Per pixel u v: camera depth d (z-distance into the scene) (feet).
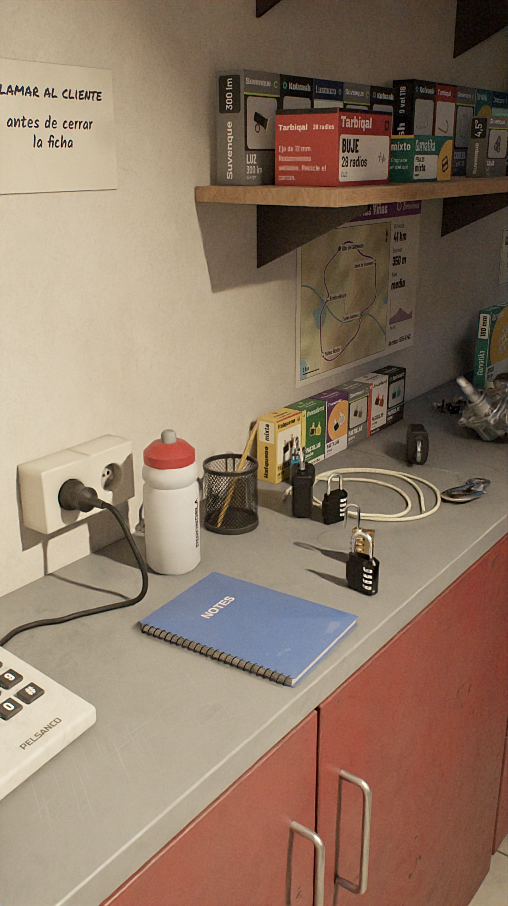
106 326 3.628
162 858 2.339
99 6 3.263
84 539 3.779
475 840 4.961
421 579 3.569
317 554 3.795
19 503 3.436
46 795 2.367
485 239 6.759
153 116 3.605
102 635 3.157
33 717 2.545
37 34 3.066
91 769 2.467
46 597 3.430
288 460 4.665
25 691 2.607
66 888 2.066
